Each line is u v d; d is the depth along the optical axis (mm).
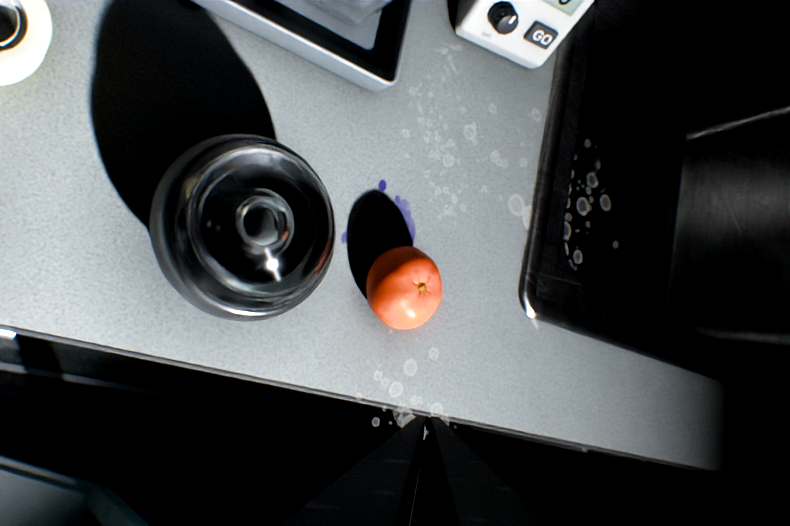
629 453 591
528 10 495
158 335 371
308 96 432
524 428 521
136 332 365
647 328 611
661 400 620
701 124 943
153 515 1217
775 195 840
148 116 375
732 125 911
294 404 1387
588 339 569
